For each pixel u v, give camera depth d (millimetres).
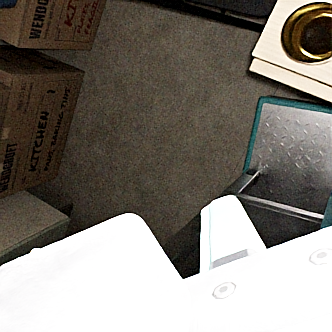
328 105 1161
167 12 1403
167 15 1406
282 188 1240
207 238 107
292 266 67
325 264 64
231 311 64
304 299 59
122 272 52
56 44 1391
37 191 1925
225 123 1416
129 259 55
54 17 1314
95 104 1642
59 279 54
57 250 66
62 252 63
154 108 1526
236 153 1427
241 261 76
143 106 1544
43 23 1286
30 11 1215
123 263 53
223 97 1394
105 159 1693
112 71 1565
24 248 1517
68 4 1337
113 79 1572
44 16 1273
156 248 66
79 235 67
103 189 1741
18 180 1602
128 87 1552
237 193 1057
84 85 1641
